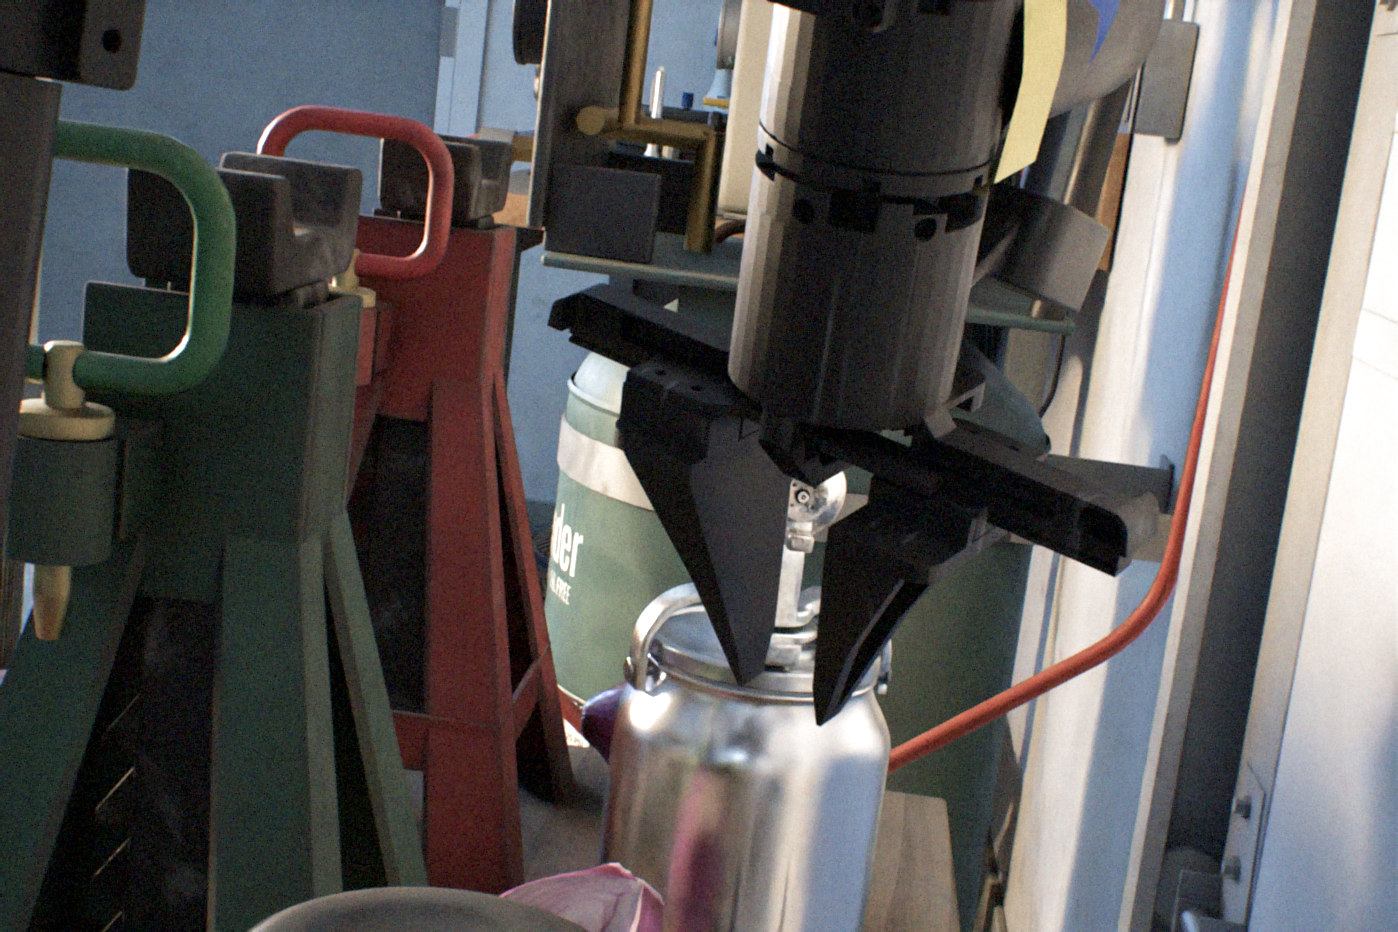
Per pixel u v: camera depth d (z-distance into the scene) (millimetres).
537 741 949
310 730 518
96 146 462
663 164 1635
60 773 517
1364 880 777
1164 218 1840
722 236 1605
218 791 515
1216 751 1054
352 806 614
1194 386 1572
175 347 514
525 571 880
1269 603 989
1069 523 470
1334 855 823
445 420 814
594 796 939
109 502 482
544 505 4189
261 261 490
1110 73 503
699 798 721
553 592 1498
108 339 514
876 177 449
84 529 476
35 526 472
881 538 479
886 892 868
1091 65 487
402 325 813
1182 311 1674
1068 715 2020
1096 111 1291
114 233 4168
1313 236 1001
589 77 1462
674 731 726
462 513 810
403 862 600
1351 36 982
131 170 486
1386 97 894
